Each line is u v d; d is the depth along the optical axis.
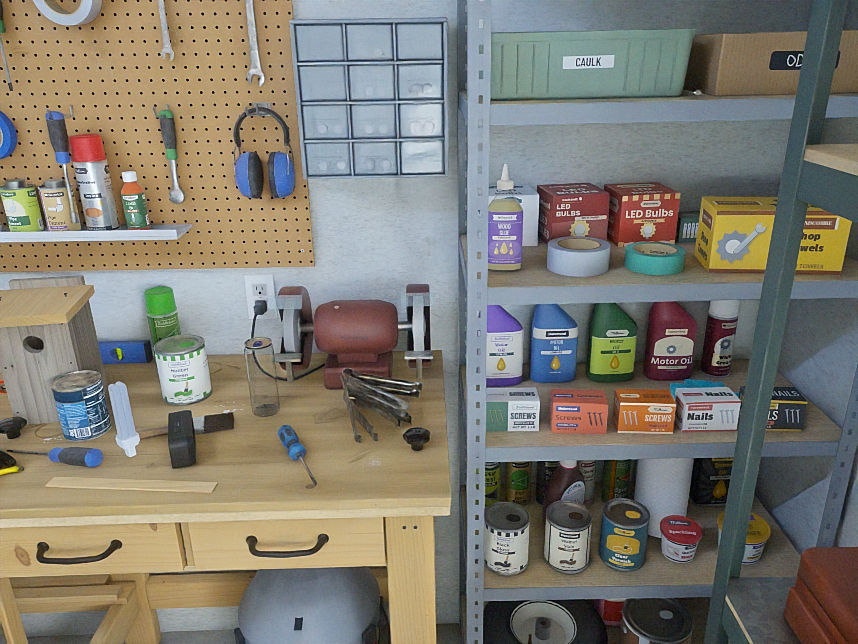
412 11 1.463
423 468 1.260
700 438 1.416
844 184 0.695
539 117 1.158
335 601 1.609
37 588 1.886
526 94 1.214
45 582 1.906
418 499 1.177
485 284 1.264
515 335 1.596
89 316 1.494
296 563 1.270
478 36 1.108
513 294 1.274
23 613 1.971
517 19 1.472
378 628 1.762
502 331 1.589
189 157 1.546
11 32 1.448
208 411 1.471
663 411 1.414
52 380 1.407
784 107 1.159
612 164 1.587
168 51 1.445
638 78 1.206
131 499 1.190
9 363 1.381
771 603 0.977
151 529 1.237
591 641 1.757
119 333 1.723
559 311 1.599
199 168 1.555
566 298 1.278
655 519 1.663
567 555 1.551
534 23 1.475
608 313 1.593
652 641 1.632
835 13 0.744
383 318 1.511
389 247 1.652
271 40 1.459
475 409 1.360
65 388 1.340
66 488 1.224
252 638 1.607
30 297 1.397
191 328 1.721
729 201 1.345
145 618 1.986
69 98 1.497
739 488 0.936
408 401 1.362
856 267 1.343
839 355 1.489
